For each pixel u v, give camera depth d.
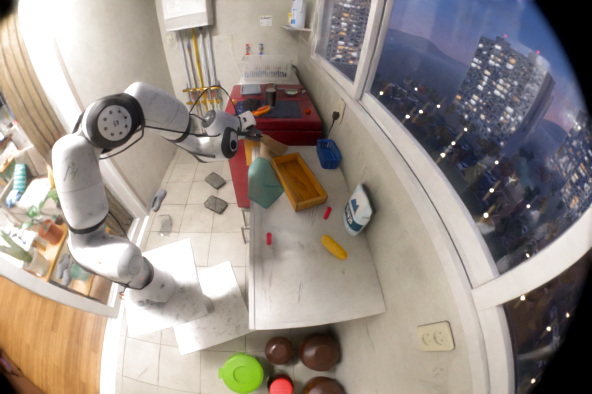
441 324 0.291
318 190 0.828
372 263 0.640
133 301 0.534
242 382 0.717
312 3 1.095
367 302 0.550
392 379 0.408
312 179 0.858
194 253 1.402
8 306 0.651
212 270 1.313
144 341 0.940
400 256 0.497
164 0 1.081
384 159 0.581
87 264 0.322
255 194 0.832
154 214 1.614
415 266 0.427
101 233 0.369
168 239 1.464
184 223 1.571
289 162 0.960
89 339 0.840
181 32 1.522
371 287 0.583
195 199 1.743
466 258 0.302
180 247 0.744
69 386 0.519
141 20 1.107
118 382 0.703
